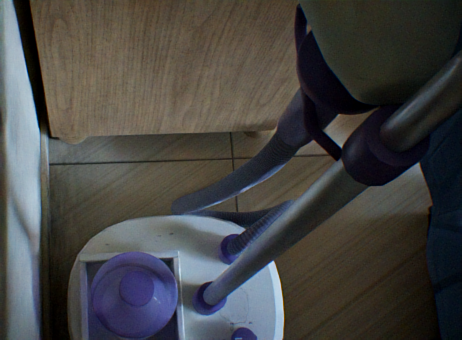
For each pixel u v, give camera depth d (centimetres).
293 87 121.8
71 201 143.4
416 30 43.6
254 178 81.4
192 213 134.7
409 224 146.9
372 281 143.4
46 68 109.5
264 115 133.4
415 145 46.1
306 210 61.3
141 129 136.7
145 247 125.3
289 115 63.3
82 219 142.7
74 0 91.5
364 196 147.7
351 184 52.2
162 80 116.0
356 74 45.3
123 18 96.4
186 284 124.2
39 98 140.0
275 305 124.4
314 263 143.6
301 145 67.1
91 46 103.5
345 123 151.5
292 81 119.4
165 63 110.1
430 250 69.0
